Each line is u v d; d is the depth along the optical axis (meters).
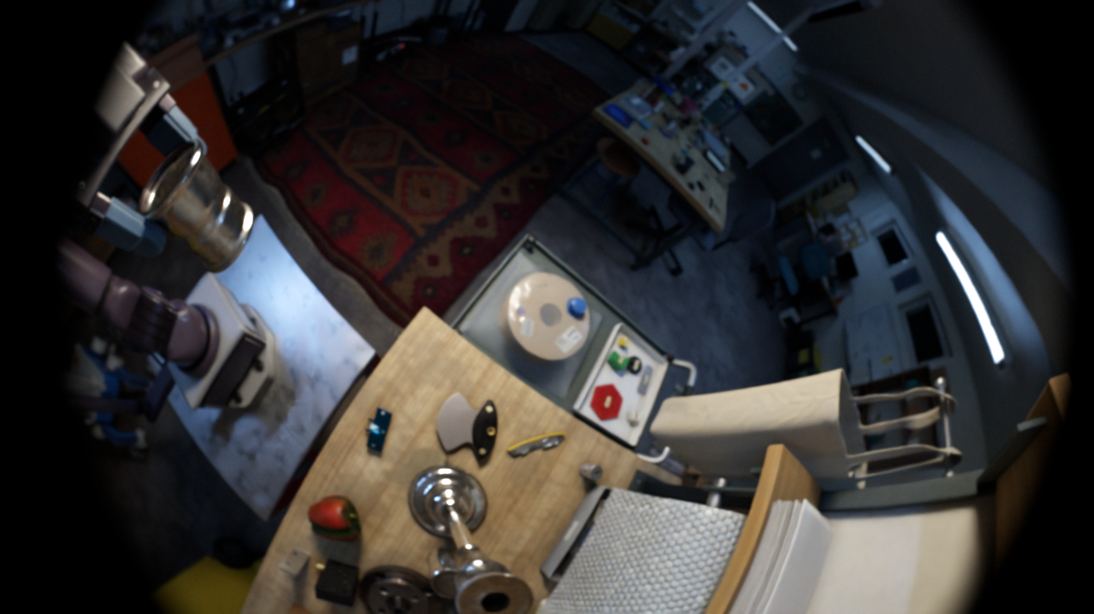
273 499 0.311
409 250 1.374
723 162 1.802
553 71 2.604
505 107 2.044
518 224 1.727
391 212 1.380
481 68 2.116
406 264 1.347
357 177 1.327
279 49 0.775
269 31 0.505
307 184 1.151
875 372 1.831
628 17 3.386
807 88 2.799
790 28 1.049
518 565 0.396
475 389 0.489
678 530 0.258
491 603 0.147
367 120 1.441
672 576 0.212
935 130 0.421
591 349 0.778
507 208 1.730
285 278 0.485
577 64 2.955
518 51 2.503
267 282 0.455
